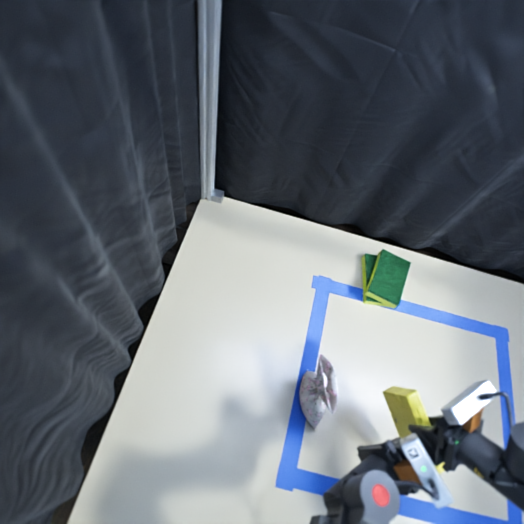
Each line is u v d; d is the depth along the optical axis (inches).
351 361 31.42
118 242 21.06
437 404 30.85
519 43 19.28
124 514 23.61
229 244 34.98
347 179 31.49
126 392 27.21
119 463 24.95
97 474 24.42
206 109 26.80
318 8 20.22
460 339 34.29
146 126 20.06
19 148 10.26
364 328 33.15
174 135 24.85
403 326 33.93
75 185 14.98
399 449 19.91
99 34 12.51
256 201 37.58
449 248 38.19
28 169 10.89
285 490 25.88
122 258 22.62
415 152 27.91
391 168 30.33
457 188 29.65
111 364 24.90
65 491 21.44
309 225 37.71
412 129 26.36
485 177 27.73
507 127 23.93
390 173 30.83
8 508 15.05
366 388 30.49
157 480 24.86
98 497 23.81
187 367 28.87
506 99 22.39
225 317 31.41
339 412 29.17
